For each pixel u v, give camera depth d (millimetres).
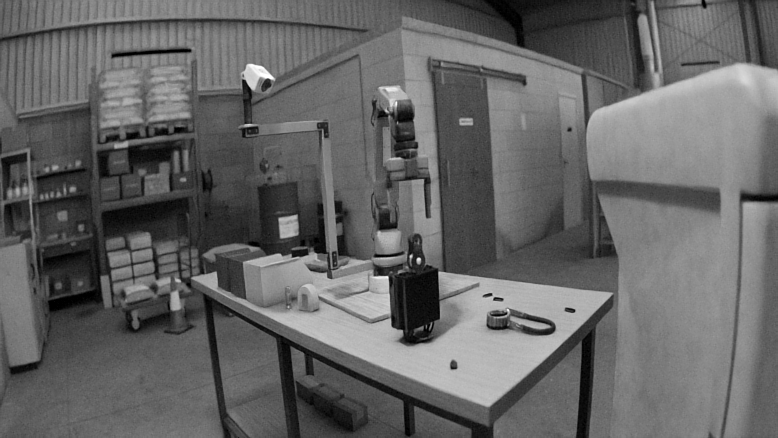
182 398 3159
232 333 4634
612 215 915
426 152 5619
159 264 6529
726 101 423
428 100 5634
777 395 362
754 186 374
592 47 13587
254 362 3836
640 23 5704
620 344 912
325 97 6687
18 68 5681
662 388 662
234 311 1996
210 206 8252
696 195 547
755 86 360
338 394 2390
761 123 353
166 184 6647
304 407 2468
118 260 5968
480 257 6314
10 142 3884
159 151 7525
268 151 8305
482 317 1332
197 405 3054
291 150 7620
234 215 8595
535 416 2501
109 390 3222
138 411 2912
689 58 10731
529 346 1072
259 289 1697
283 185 5712
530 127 7358
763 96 350
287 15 9575
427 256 5662
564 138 8310
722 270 459
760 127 355
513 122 6980
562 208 8243
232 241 8575
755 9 8192
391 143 1586
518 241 7114
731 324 431
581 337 1141
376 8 11286
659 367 680
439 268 5818
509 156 6897
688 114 532
